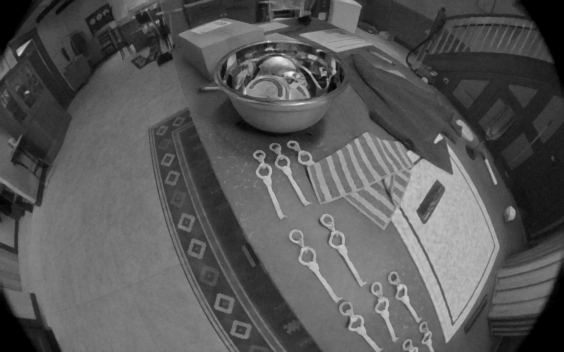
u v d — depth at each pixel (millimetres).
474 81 1193
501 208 243
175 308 754
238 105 256
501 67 635
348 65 475
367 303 200
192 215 1030
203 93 406
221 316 756
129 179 1146
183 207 1052
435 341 135
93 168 1198
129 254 880
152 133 1354
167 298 779
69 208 977
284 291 215
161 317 710
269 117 247
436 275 201
